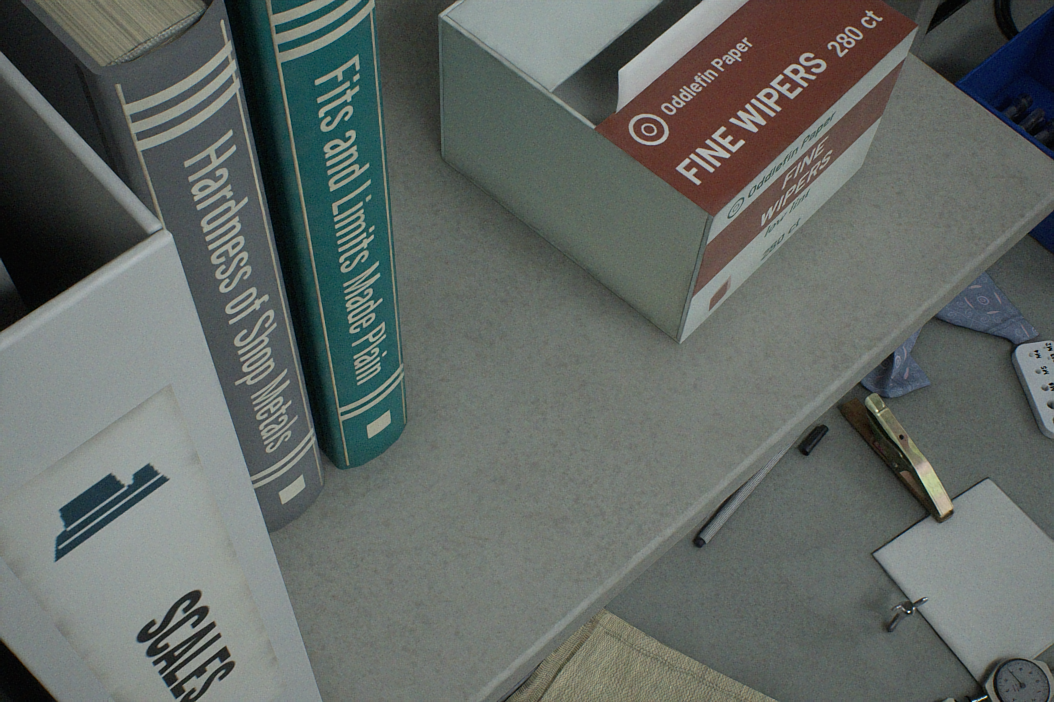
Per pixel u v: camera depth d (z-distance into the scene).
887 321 0.527
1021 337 1.072
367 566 0.470
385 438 0.484
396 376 0.458
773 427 0.503
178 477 0.230
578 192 0.498
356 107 0.332
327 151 0.336
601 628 0.918
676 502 0.486
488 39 0.482
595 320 0.523
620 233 0.496
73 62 0.276
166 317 0.196
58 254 0.253
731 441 0.499
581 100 0.493
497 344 0.516
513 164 0.519
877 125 0.540
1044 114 1.164
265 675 0.328
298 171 0.339
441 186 0.551
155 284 0.188
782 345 0.520
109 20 0.281
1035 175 0.565
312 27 0.299
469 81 0.501
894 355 1.038
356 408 0.452
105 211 0.197
